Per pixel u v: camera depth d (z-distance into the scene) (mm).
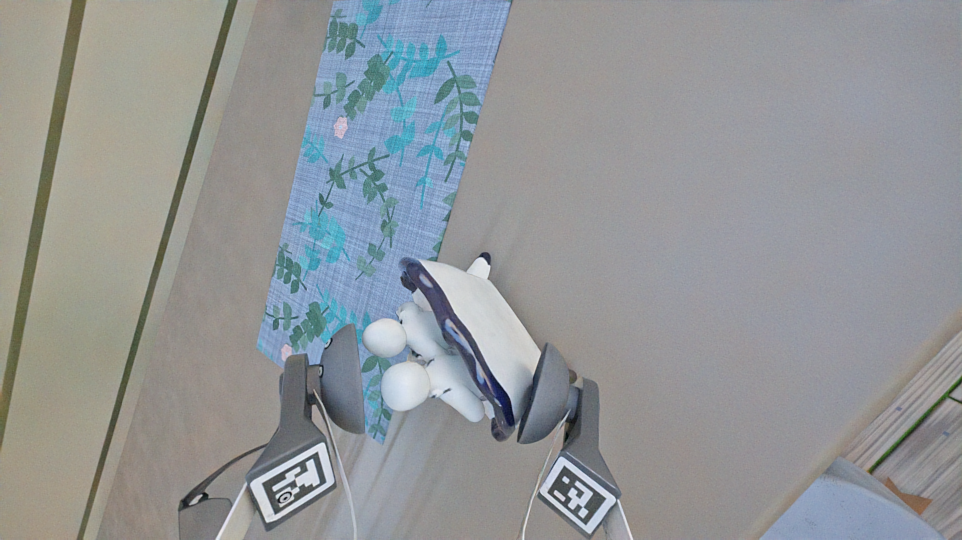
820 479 456
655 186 173
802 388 145
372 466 260
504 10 213
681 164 168
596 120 187
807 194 145
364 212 268
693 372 163
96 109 378
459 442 224
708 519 159
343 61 283
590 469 98
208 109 451
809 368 144
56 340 457
